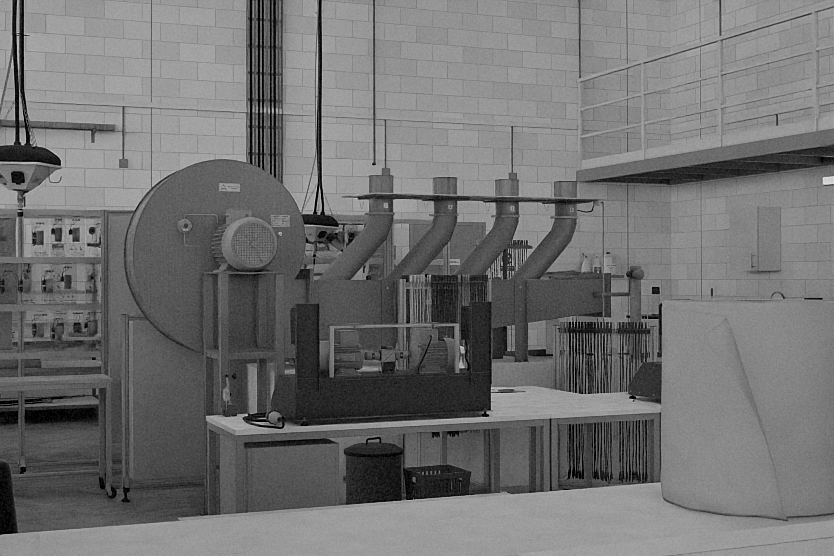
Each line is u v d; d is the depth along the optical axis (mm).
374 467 6510
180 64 13001
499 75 14489
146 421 7528
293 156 13491
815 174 12920
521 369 7909
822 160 12725
